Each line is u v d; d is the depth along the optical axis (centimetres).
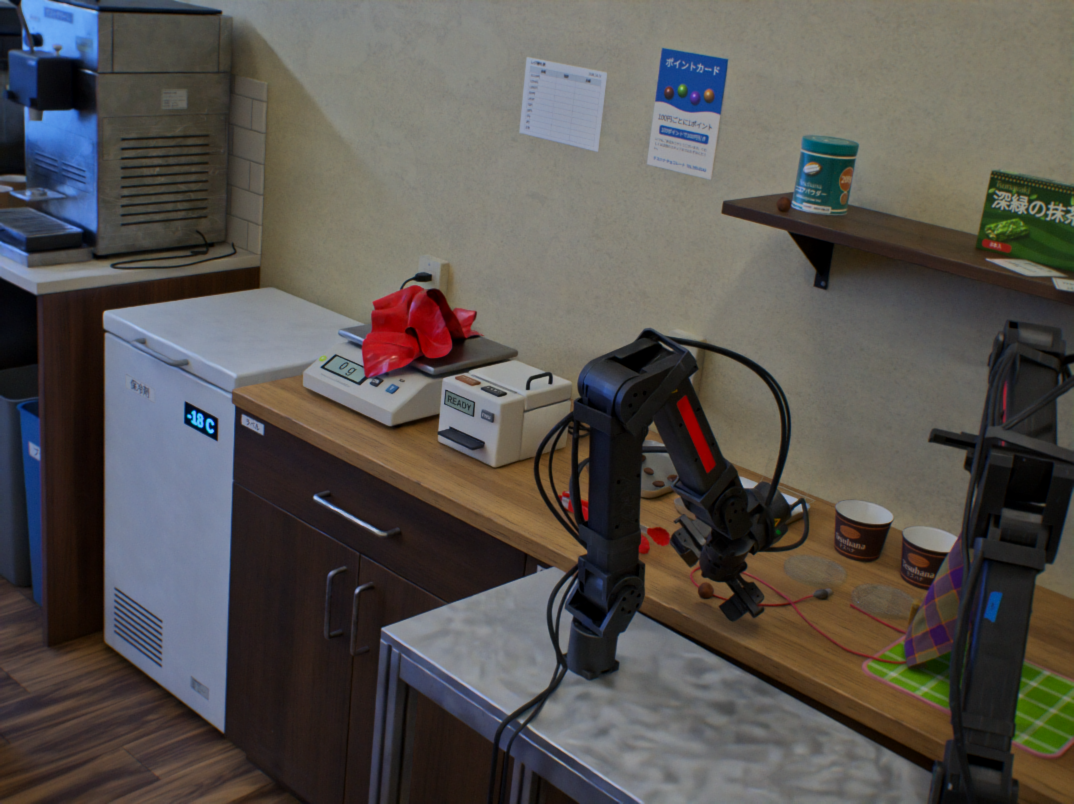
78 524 321.5
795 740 160.1
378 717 178.5
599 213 262.4
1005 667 136.4
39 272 302.9
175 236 329.7
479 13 275.0
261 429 256.3
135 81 309.7
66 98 309.2
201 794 278.7
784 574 207.7
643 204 254.8
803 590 203.1
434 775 238.3
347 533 243.6
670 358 158.9
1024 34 201.2
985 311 212.6
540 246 274.4
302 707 262.8
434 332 256.3
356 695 250.1
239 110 333.1
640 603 167.5
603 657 168.0
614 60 253.7
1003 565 138.9
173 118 319.9
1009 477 142.6
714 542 176.9
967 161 210.4
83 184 314.4
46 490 312.3
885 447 228.6
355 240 313.4
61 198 318.2
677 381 157.9
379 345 255.0
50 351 302.7
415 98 291.9
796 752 157.8
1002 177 196.1
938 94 211.8
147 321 293.9
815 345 234.6
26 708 300.8
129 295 313.7
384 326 264.9
